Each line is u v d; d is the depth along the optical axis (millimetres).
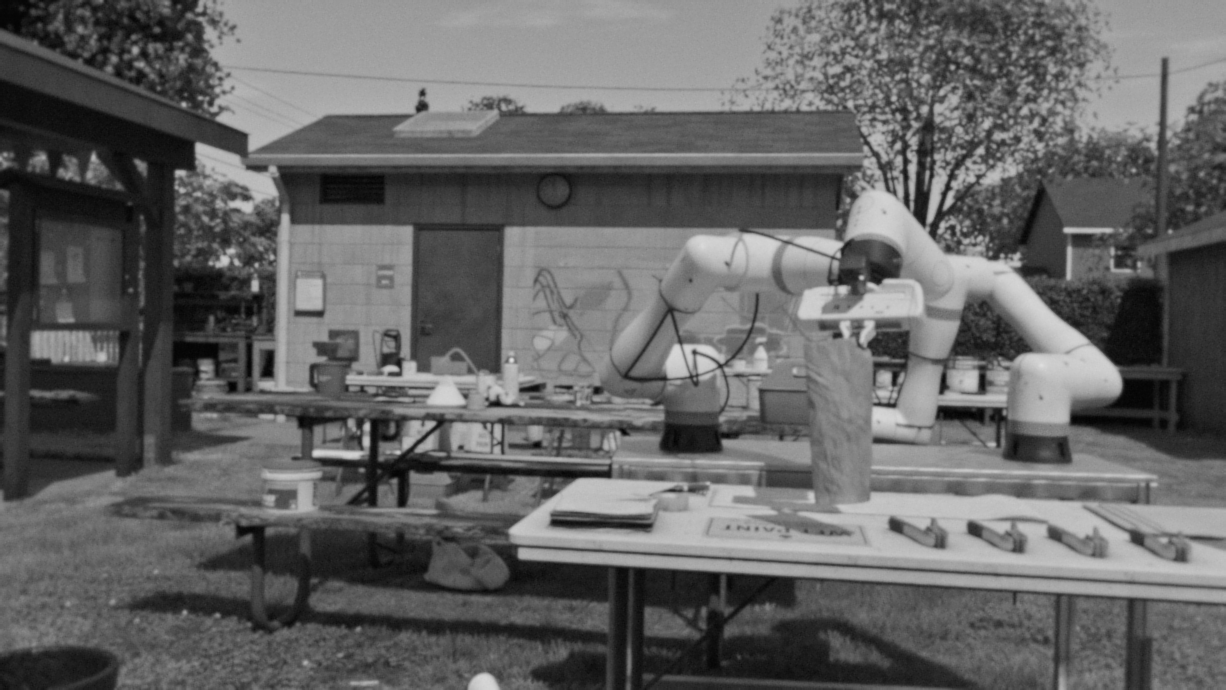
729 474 2296
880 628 3622
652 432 5767
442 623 3632
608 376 2403
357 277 10521
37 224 5857
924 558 1526
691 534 1647
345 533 5089
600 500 1752
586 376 4040
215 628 3398
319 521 3235
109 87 5950
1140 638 2234
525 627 3584
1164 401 12201
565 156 9766
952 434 10540
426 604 3925
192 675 3061
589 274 10135
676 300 2185
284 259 10578
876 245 1708
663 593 4092
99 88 5864
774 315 9850
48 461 7392
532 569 4344
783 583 4245
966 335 12699
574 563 1617
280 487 3283
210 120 7005
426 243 10417
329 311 10572
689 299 2172
